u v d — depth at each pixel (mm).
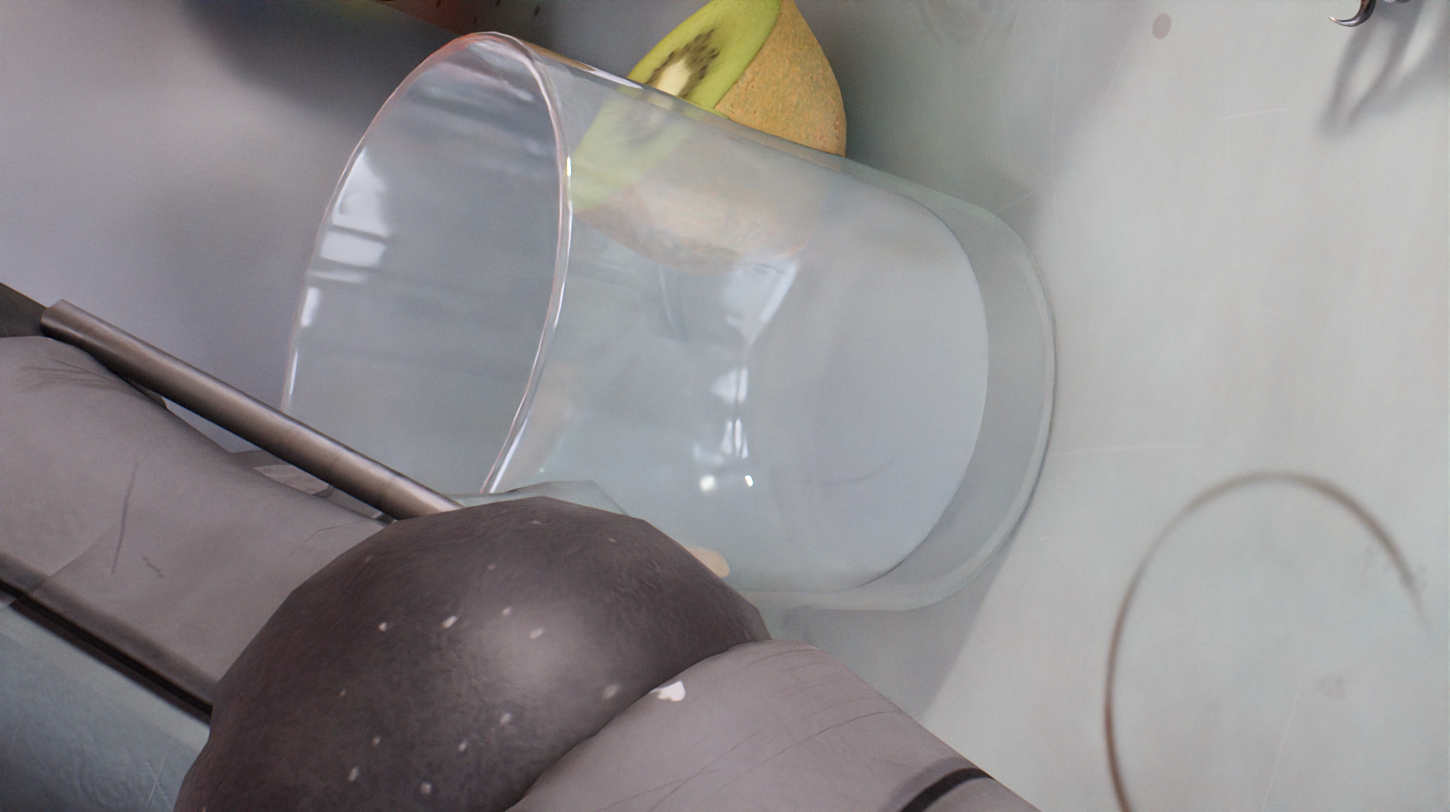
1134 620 290
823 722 80
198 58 378
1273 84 300
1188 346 297
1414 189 276
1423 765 250
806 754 78
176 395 100
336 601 82
